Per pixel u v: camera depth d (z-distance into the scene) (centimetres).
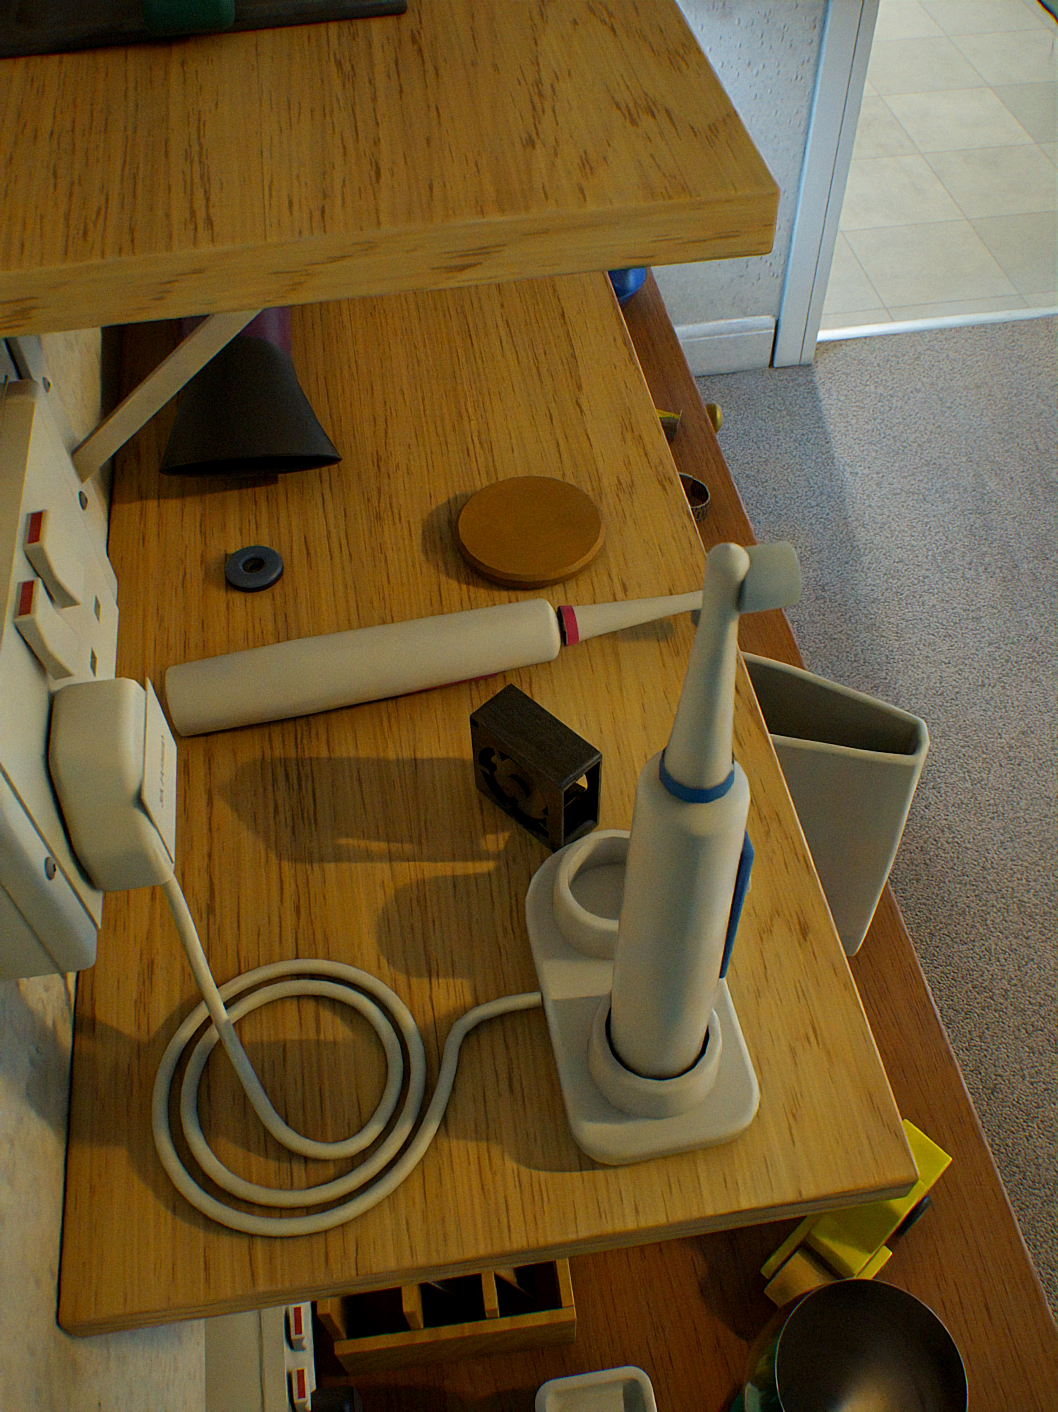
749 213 32.7
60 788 31.4
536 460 58.1
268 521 55.9
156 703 34.6
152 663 50.9
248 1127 39.0
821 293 241.9
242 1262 36.6
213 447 54.4
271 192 32.5
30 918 30.9
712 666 23.6
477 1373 70.4
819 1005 41.3
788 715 76.7
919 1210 72.7
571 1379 68.2
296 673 46.9
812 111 213.1
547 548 53.4
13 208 32.3
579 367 62.4
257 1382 51.9
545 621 48.0
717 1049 37.3
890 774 69.9
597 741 48.1
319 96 35.8
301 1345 54.4
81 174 33.3
